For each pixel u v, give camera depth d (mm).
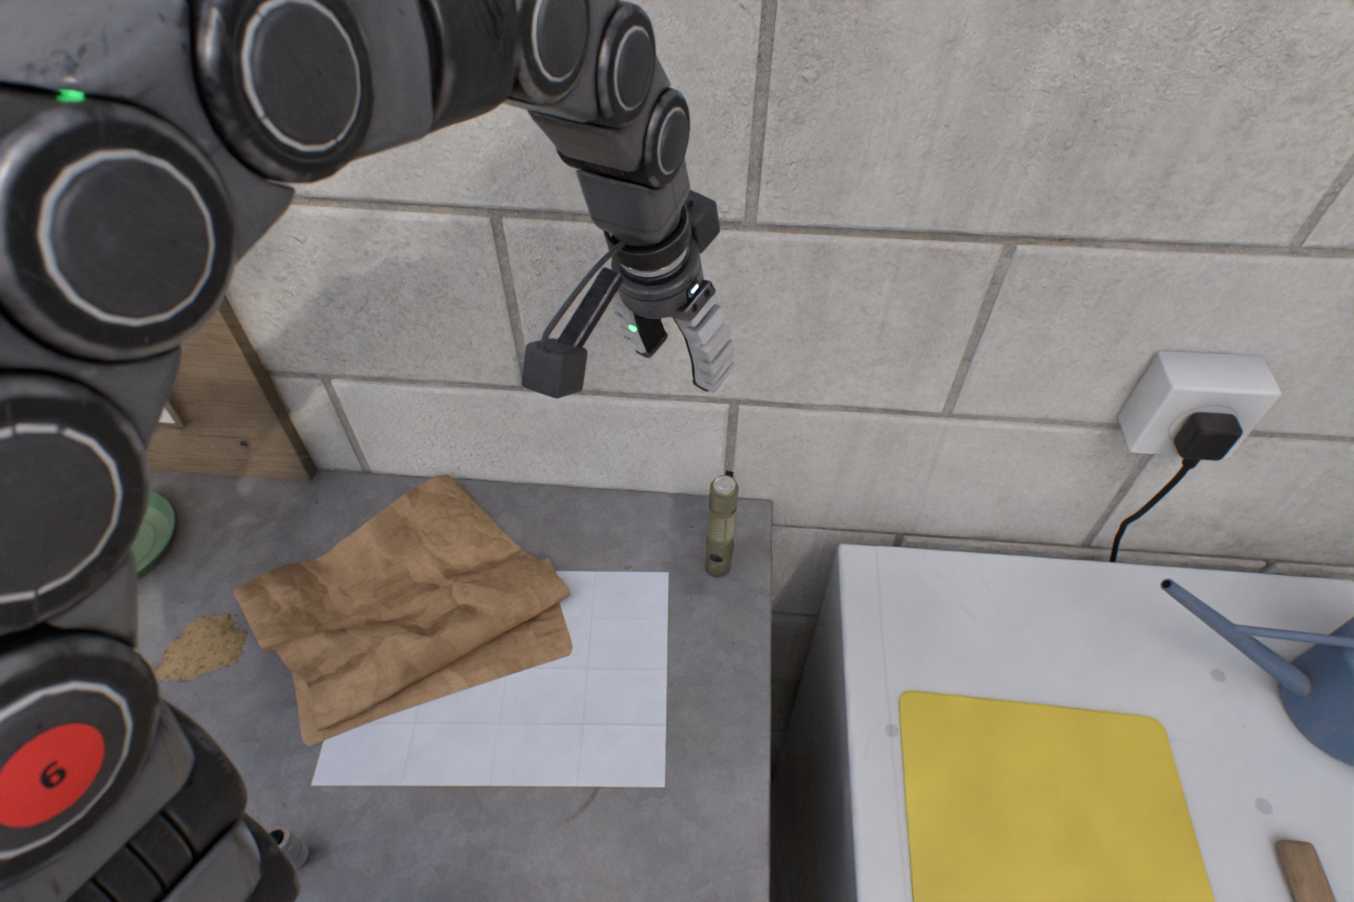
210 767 227
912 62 548
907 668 800
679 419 831
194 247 178
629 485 921
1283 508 864
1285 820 719
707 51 553
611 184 396
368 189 656
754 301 711
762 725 753
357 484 921
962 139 586
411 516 870
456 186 647
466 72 245
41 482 161
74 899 201
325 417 873
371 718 753
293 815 704
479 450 895
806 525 953
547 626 811
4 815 170
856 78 559
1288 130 566
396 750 737
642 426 844
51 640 176
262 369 810
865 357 750
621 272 468
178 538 875
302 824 699
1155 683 794
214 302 189
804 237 660
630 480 914
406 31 223
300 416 875
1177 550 933
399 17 220
